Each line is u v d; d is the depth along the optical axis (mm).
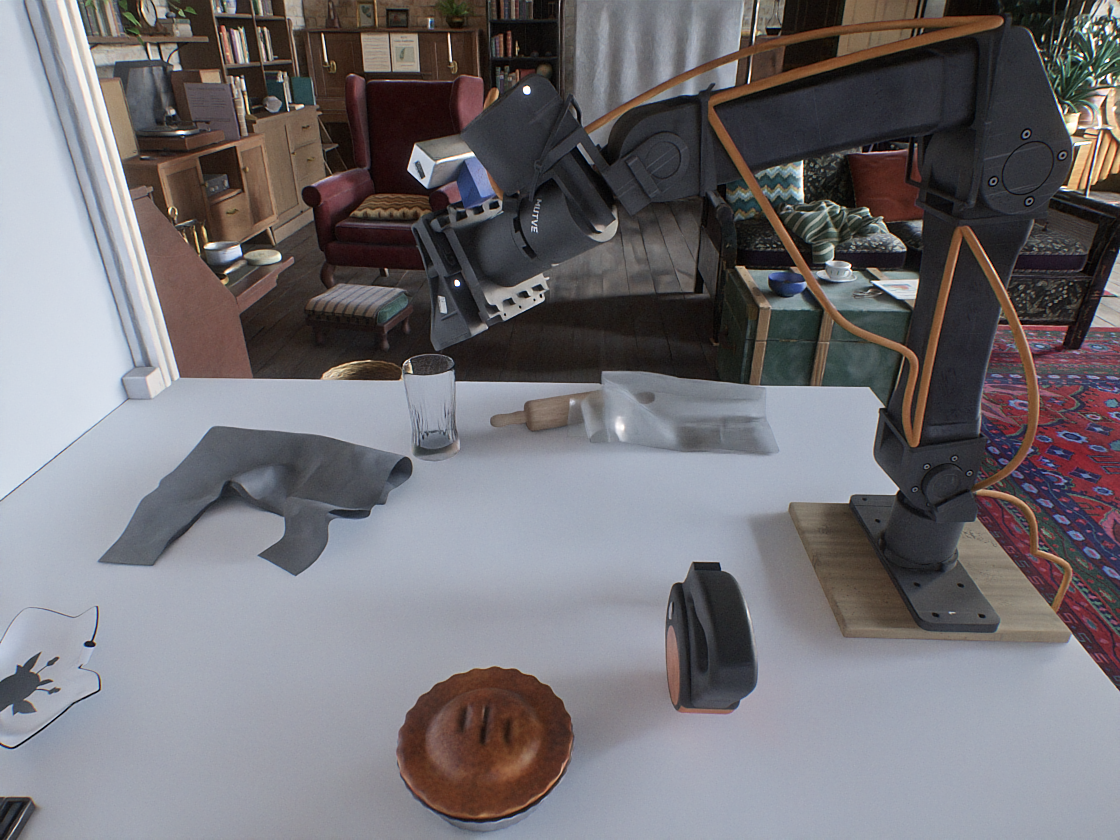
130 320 1042
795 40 543
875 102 486
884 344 558
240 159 4337
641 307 3830
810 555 730
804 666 610
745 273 2793
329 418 1007
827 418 1007
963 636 632
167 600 681
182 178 3738
